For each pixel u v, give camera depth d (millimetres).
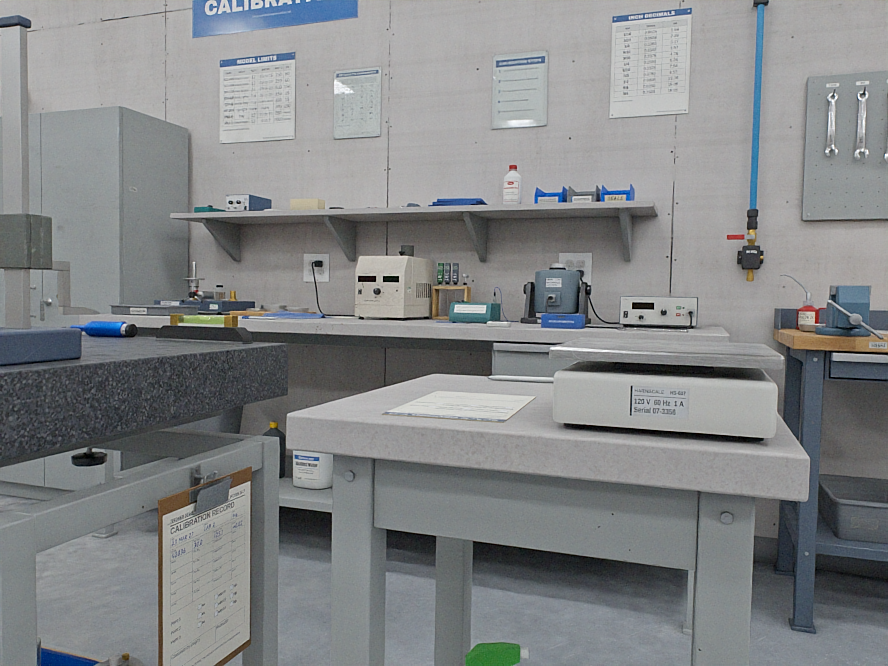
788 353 2608
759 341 2736
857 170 2584
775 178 2694
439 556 1180
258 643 1360
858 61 2587
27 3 3884
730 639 694
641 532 725
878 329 2580
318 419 795
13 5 3918
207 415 1372
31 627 874
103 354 1064
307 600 2347
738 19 2713
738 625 691
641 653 2034
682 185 2805
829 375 2243
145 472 1093
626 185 2875
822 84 2610
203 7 3507
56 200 3262
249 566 1254
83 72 3775
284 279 3421
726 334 2099
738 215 2742
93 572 2548
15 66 923
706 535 697
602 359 719
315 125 3331
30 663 874
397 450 765
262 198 3288
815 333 2230
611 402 717
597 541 741
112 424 968
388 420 775
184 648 1099
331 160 3311
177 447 1410
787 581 2580
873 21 2566
